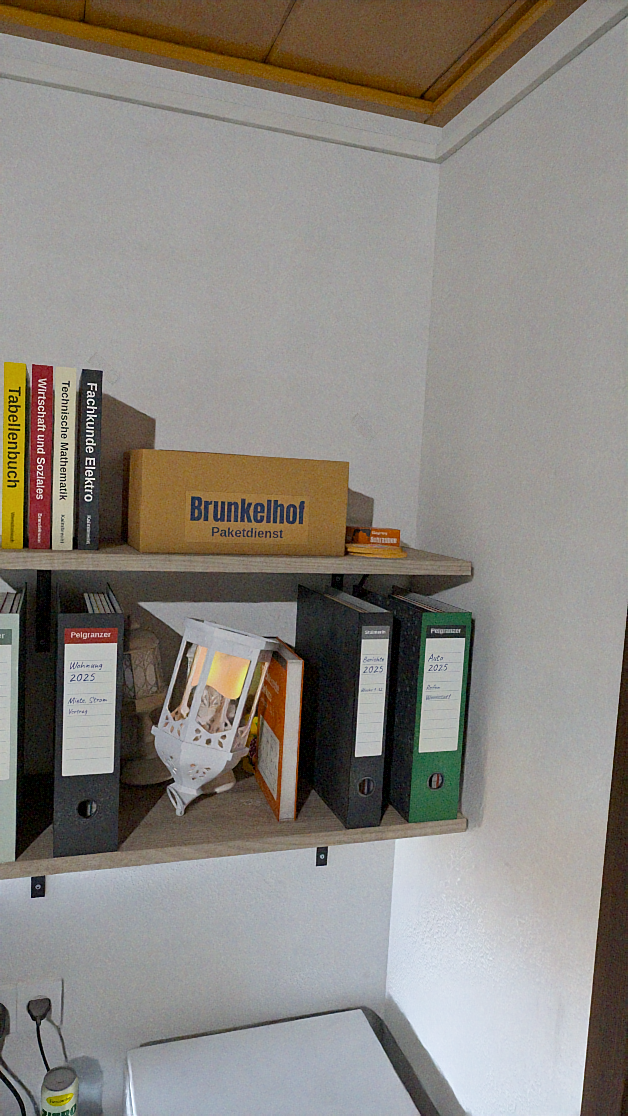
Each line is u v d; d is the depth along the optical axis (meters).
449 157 1.335
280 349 1.315
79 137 1.183
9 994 1.280
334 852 1.450
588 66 0.986
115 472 1.253
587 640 0.965
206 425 1.290
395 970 1.476
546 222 1.064
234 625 1.342
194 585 1.313
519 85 1.105
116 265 1.220
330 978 1.476
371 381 1.372
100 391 1.027
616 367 0.925
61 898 1.301
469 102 1.267
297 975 1.454
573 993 0.978
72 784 0.990
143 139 1.212
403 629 1.181
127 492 1.175
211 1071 1.262
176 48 1.175
